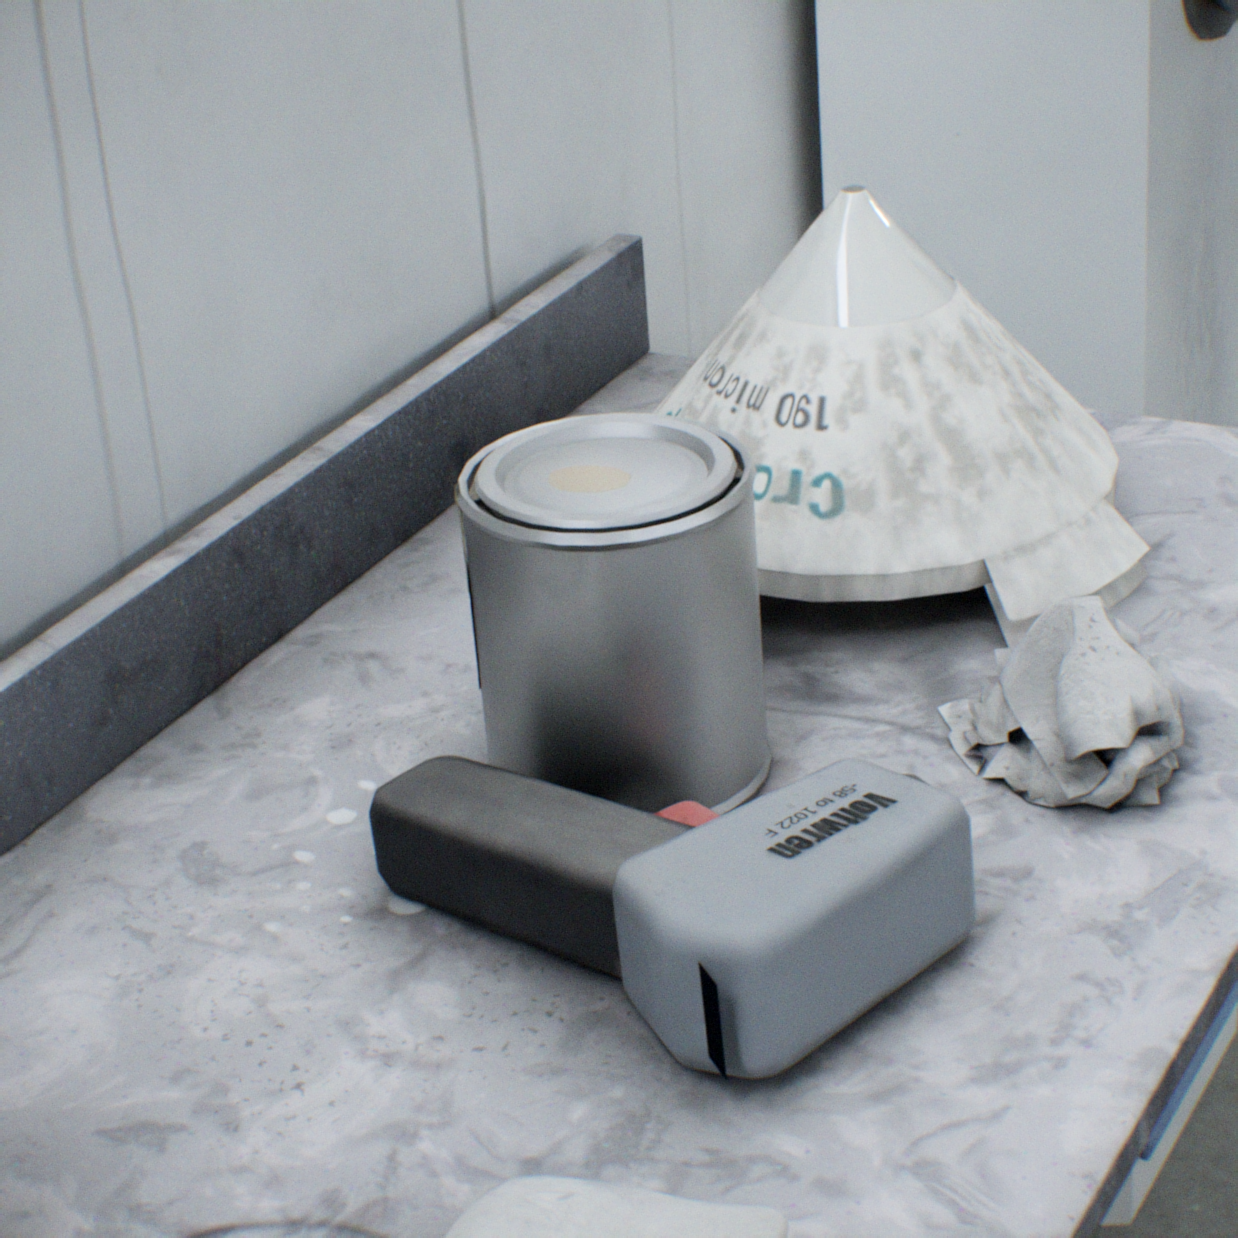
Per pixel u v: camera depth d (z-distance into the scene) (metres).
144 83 0.890
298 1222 0.681
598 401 1.125
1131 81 1.304
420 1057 0.738
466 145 1.069
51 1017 0.766
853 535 0.916
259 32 0.940
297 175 0.973
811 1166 0.686
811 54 1.332
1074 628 0.842
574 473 0.819
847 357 0.929
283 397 0.987
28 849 0.846
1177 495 1.010
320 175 0.985
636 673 0.800
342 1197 0.688
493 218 1.095
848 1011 0.724
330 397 1.013
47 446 0.876
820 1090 0.713
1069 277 1.348
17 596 0.875
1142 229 1.337
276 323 0.976
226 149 0.934
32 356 0.863
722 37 1.246
